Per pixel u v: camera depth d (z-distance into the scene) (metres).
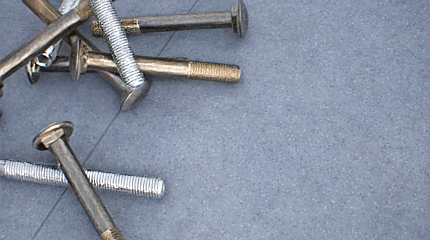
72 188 0.550
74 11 0.599
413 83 0.624
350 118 0.607
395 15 0.672
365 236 0.543
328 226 0.550
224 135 0.604
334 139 0.596
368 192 0.565
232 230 0.553
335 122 0.605
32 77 0.626
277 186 0.573
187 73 0.610
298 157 0.588
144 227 0.559
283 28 0.669
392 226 0.546
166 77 0.644
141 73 0.577
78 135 0.613
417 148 0.586
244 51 0.656
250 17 0.680
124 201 0.573
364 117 0.607
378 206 0.557
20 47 0.593
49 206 0.574
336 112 0.611
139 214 0.566
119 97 0.634
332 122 0.606
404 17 0.670
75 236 0.557
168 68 0.604
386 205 0.557
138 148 0.602
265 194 0.570
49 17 0.616
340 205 0.560
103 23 0.580
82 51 0.583
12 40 0.682
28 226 0.564
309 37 0.661
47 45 0.598
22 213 0.571
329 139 0.596
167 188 0.578
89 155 0.600
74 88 0.643
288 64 0.644
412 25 0.664
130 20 0.658
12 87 0.648
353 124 0.603
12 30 0.689
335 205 0.560
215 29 0.673
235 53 0.655
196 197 0.572
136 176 0.566
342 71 0.636
